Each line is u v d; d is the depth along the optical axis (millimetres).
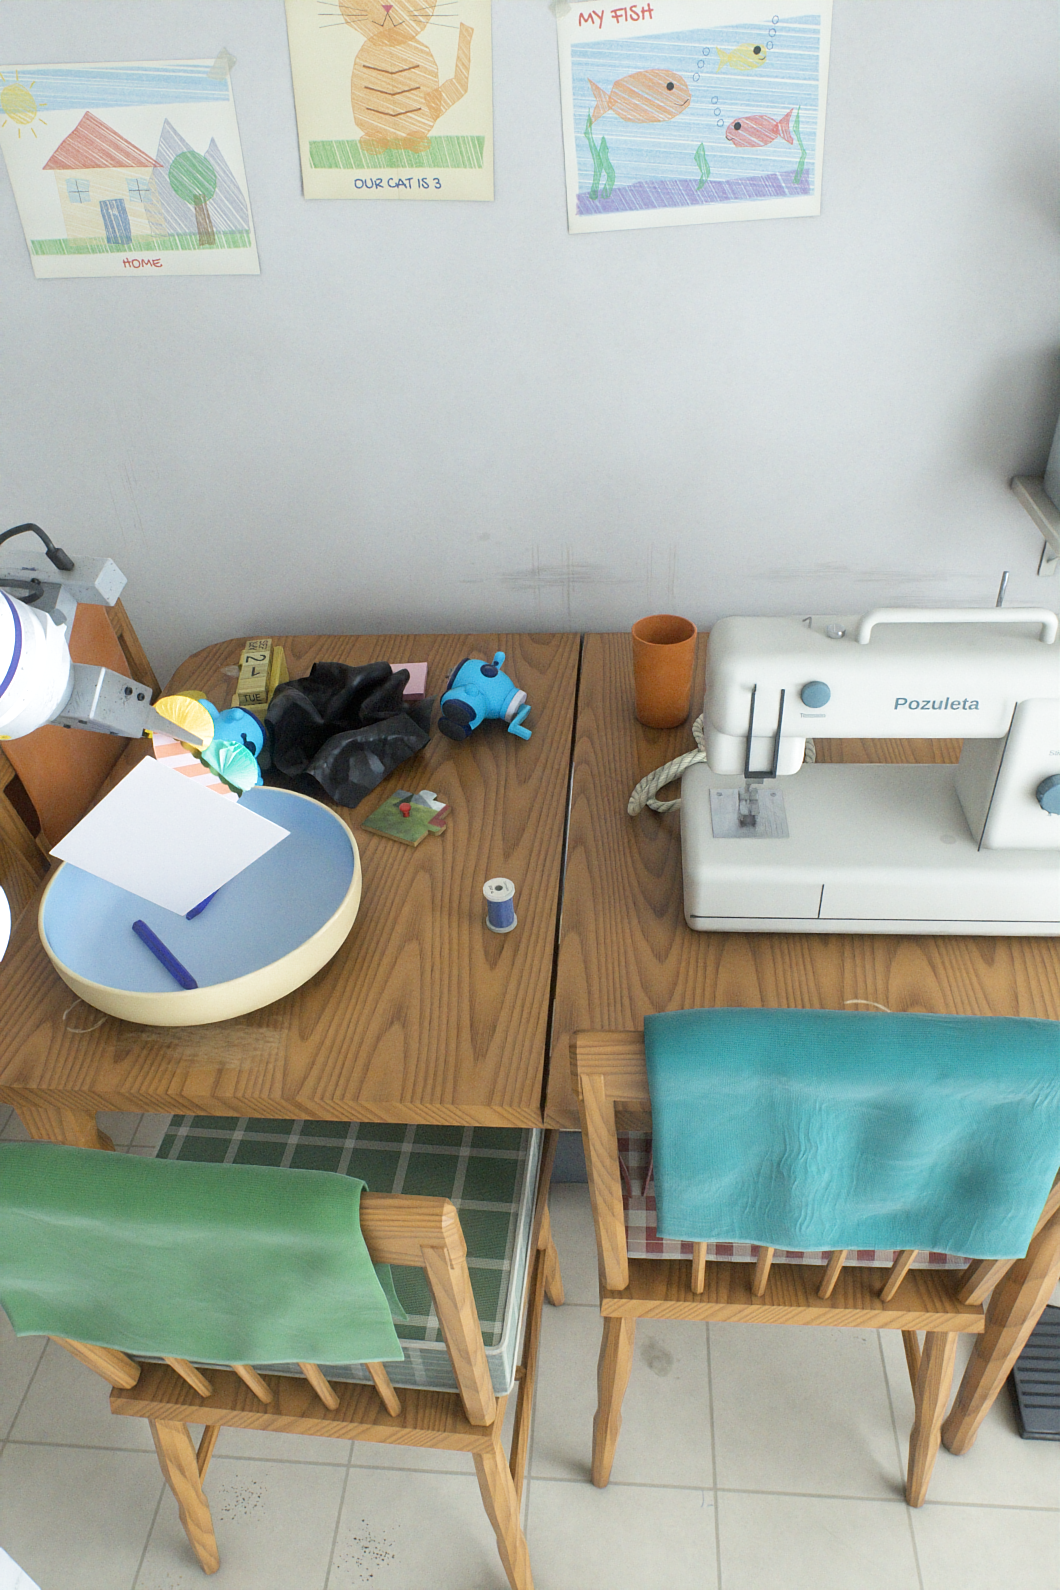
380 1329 738
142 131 1222
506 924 1063
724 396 1354
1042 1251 1062
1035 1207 807
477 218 1252
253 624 1607
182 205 1266
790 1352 1469
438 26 1141
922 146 1174
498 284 1294
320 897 1104
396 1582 1280
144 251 1301
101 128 1223
